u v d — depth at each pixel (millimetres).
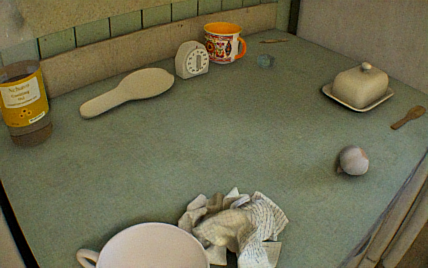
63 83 683
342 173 518
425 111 689
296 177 510
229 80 761
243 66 826
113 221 428
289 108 673
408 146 581
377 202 465
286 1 1095
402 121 645
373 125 636
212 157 544
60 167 507
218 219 373
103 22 702
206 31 792
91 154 538
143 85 716
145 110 650
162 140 575
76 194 463
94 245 394
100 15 688
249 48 926
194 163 530
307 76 799
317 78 793
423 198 907
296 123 630
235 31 836
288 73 806
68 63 670
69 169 505
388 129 626
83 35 684
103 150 547
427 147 579
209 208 431
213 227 374
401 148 575
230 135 593
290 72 811
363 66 685
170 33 819
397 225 1016
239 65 830
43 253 374
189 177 504
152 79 733
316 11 979
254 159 543
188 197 471
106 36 725
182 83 743
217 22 842
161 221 434
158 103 672
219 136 590
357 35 904
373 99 694
